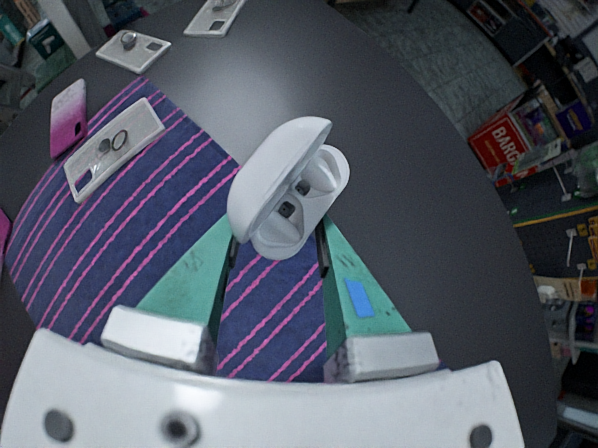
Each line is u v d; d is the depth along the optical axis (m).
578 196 0.307
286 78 0.321
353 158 0.315
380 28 1.602
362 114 0.329
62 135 0.242
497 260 0.333
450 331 0.299
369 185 0.312
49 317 0.212
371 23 1.598
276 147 0.069
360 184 0.310
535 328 0.333
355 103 0.331
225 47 0.318
